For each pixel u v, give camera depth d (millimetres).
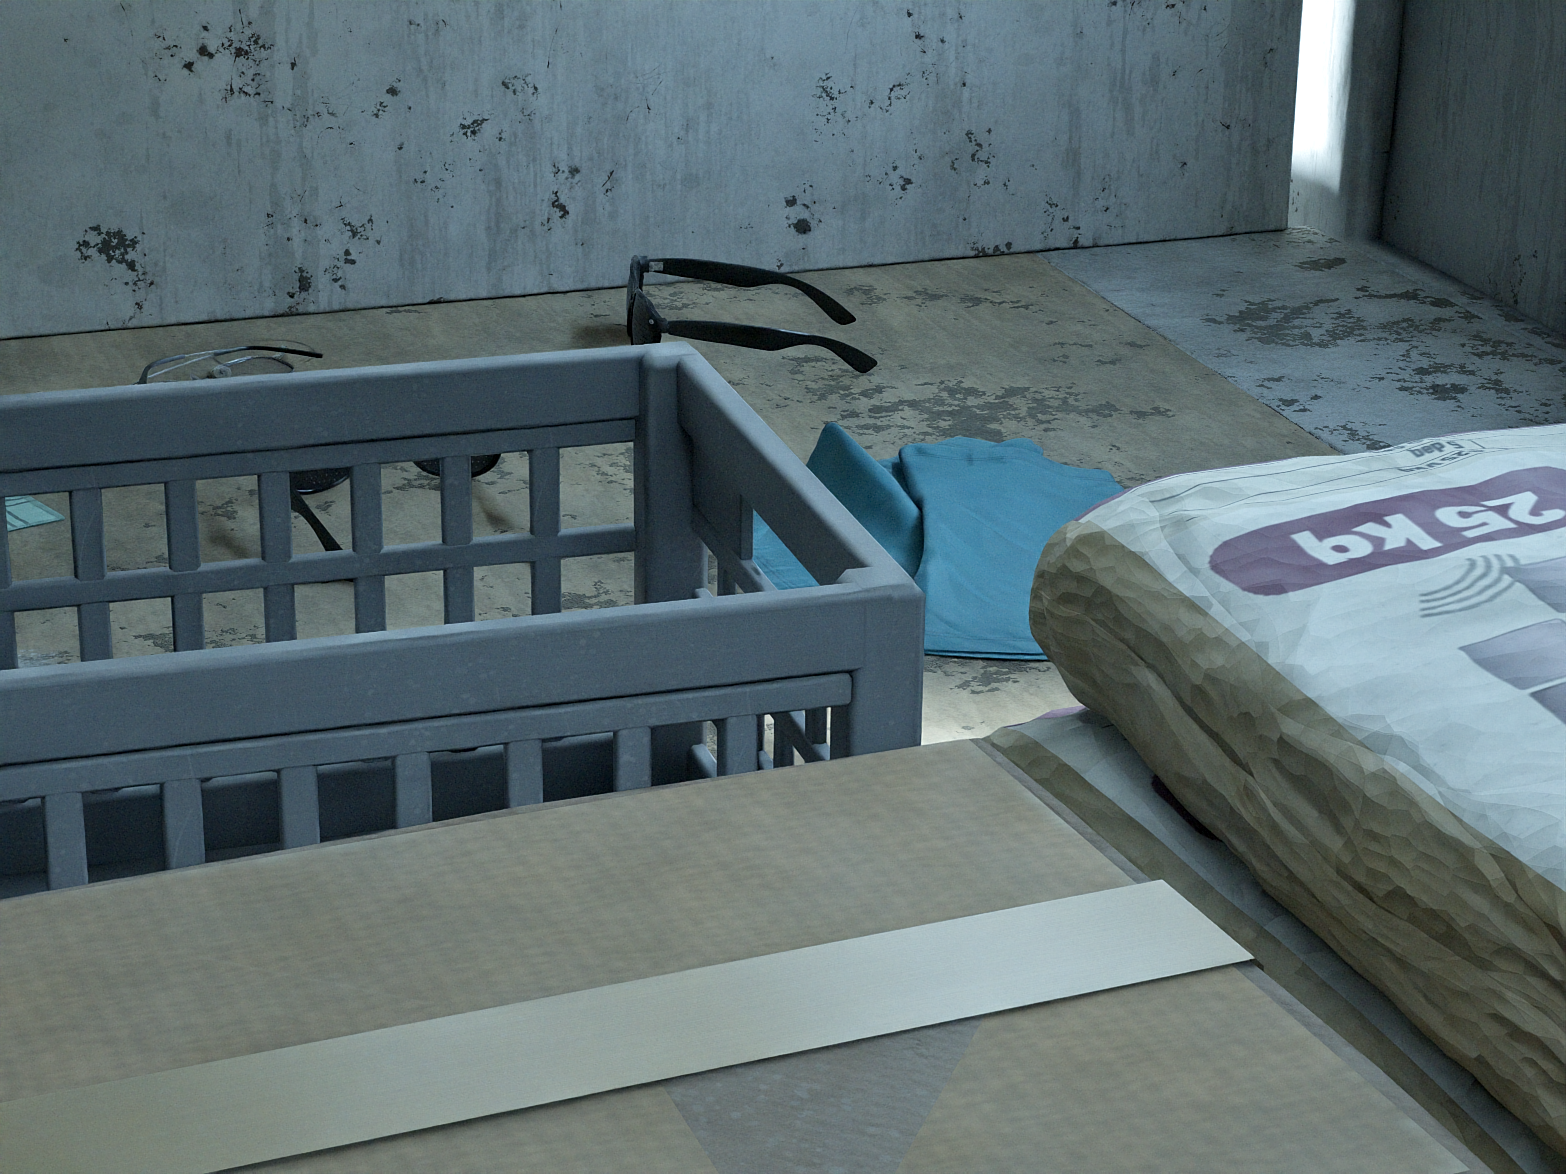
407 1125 754
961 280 2274
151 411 1323
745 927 850
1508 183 2228
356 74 2132
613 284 2242
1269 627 1162
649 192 2227
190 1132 750
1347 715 1100
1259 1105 769
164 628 1666
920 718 1151
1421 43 2320
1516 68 2207
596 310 2197
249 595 1710
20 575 1732
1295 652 1142
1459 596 1160
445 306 2202
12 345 2108
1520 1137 1042
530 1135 753
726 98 2222
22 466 1315
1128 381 2066
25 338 2123
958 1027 802
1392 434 1975
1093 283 2271
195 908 857
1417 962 1045
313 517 1739
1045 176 2322
